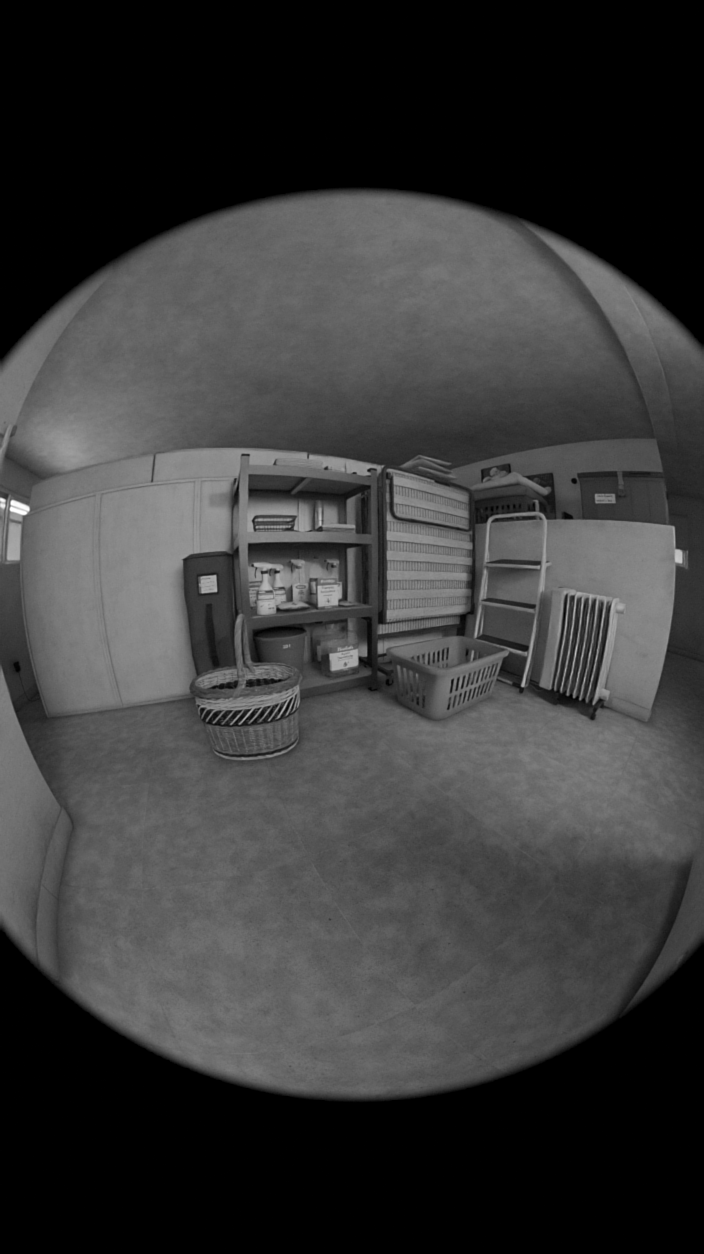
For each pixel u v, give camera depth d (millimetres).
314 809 732
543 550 1280
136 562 1134
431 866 526
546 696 1380
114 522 1010
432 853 565
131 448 1607
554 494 2013
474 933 326
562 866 425
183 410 1352
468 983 209
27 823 223
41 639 877
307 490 1458
